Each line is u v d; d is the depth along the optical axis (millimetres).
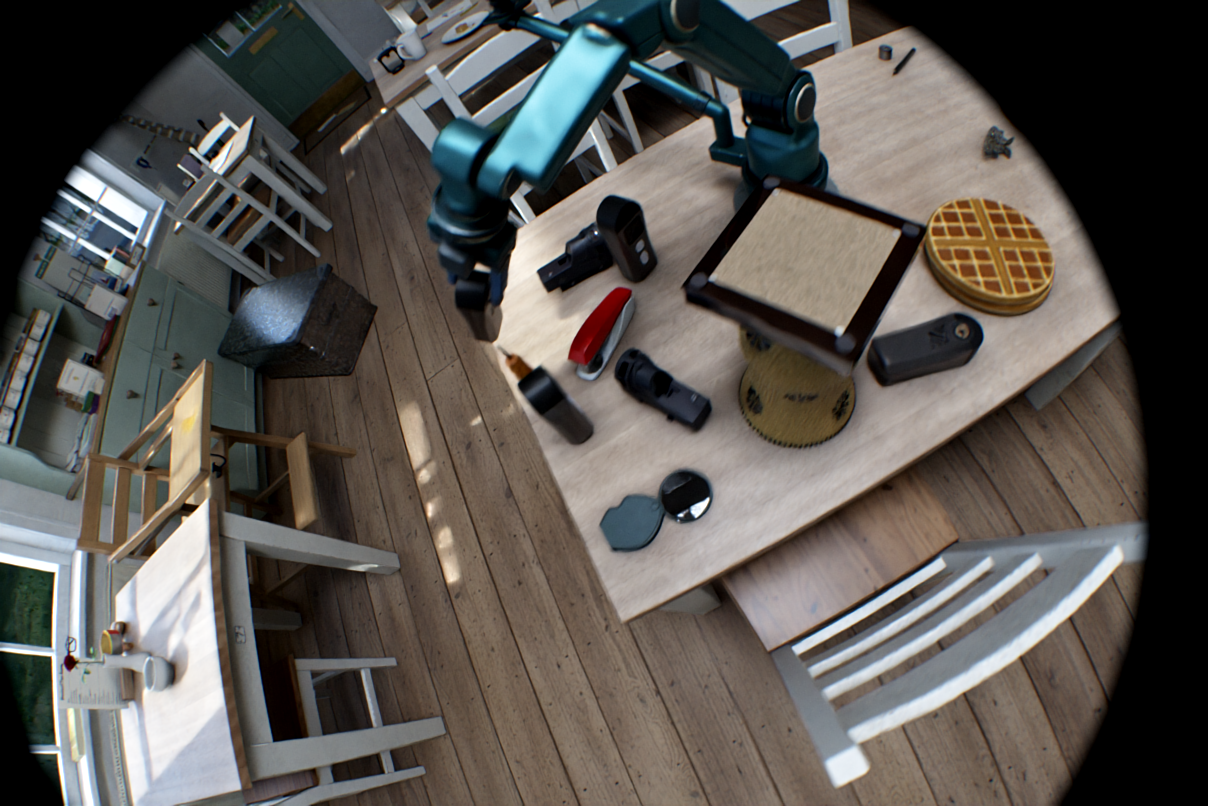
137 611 1097
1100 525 817
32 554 1255
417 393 1862
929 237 462
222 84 2826
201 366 1205
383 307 2131
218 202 2016
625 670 1256
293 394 2271
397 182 2473
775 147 449
